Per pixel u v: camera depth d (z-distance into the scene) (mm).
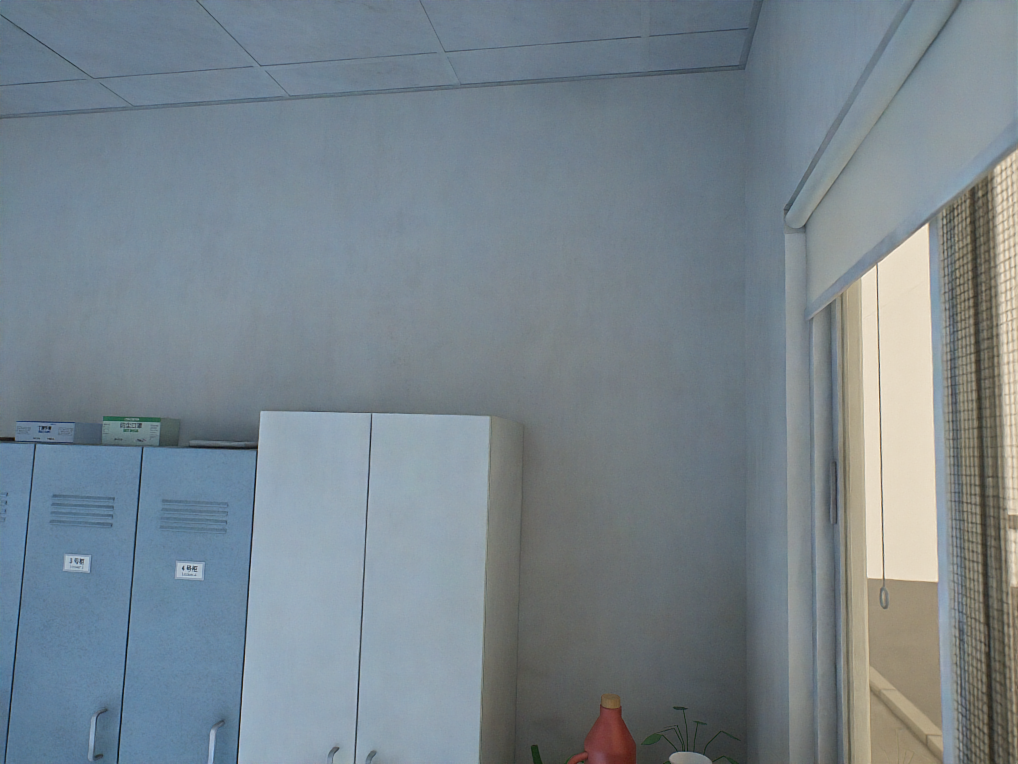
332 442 1762
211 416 2383
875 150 1036
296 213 2402
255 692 1733
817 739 1378
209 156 2485
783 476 1506
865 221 1079
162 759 1760
